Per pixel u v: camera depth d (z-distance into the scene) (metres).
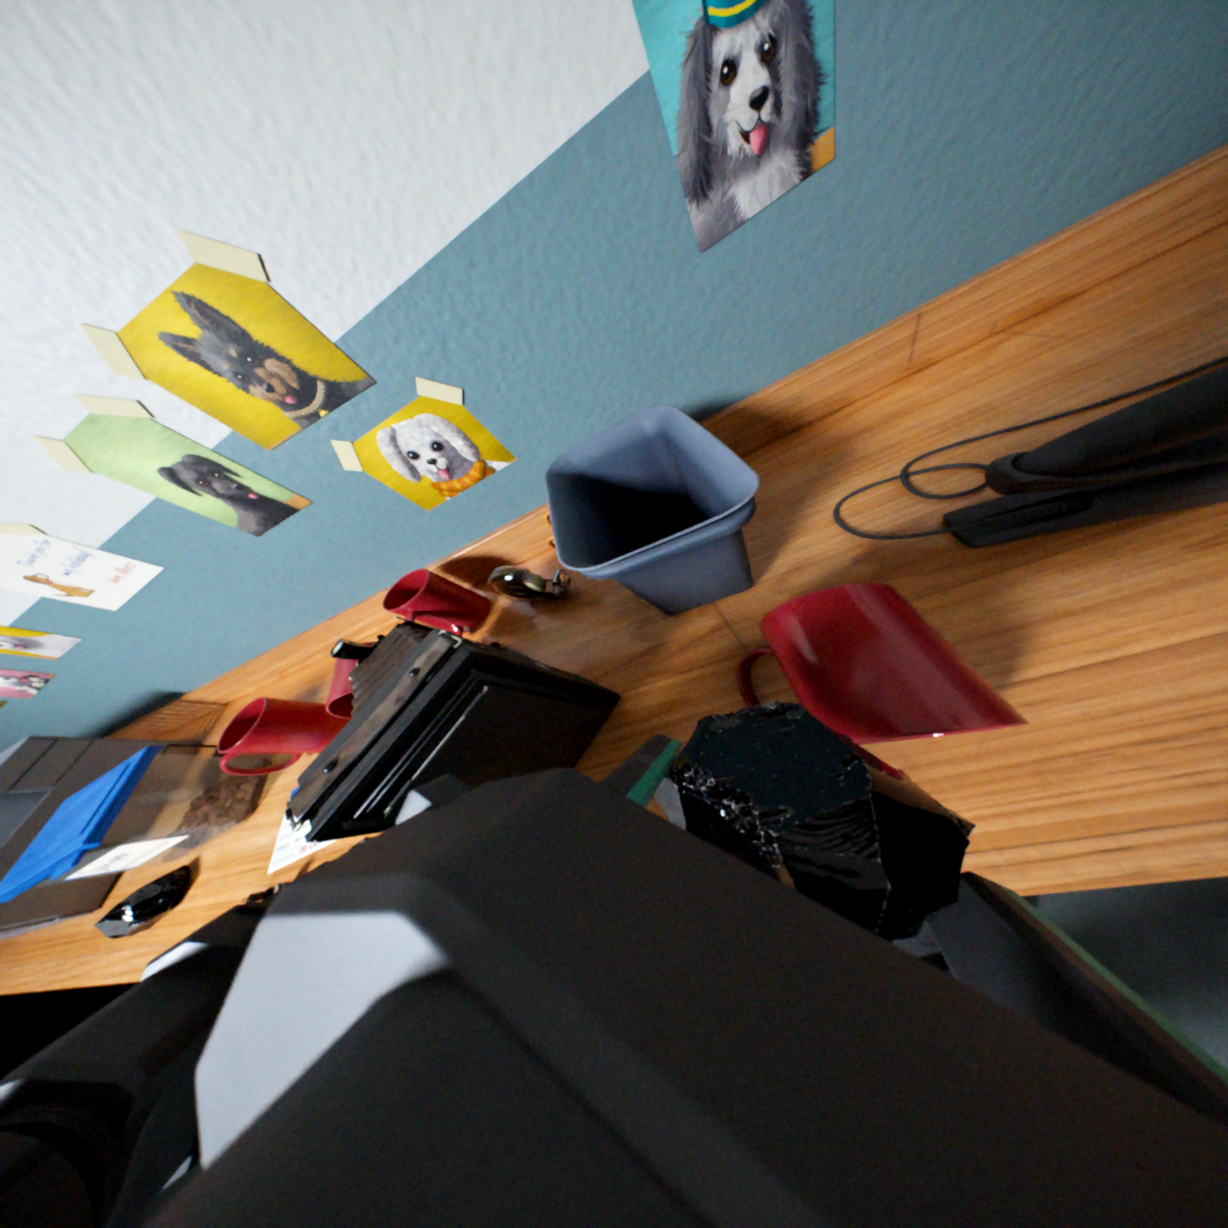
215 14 0.154
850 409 0.367
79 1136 0.113
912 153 0.231
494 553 0.468
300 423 0.300
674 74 0.188
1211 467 0.178
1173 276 0.283
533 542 0.464
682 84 0.191
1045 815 0.153
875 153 0.228
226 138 0.180
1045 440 0.251
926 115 0.218
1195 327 0.250
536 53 0.176
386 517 0.402
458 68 0.175
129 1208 0.123
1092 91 0.222
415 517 0.410
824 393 0.355
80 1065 0.123
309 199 0.201
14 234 0.193
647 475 0.335
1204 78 0.226
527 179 0.210
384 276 0.234
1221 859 0.128
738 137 0.211
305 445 0.317
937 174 0.242
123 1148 0.116
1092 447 0.167
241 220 0.203
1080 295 0.315
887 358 0.335
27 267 0.203
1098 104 0.228
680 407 0.354
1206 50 0.216
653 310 0.279
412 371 0.283
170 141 0.178
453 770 0.173
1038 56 0.206
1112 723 0.159
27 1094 0.118
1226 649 0.157
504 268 0.241
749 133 0.210
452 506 0.406
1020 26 0.196
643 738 0.258
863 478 0.306
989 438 0.273
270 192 0.197
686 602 0.287
